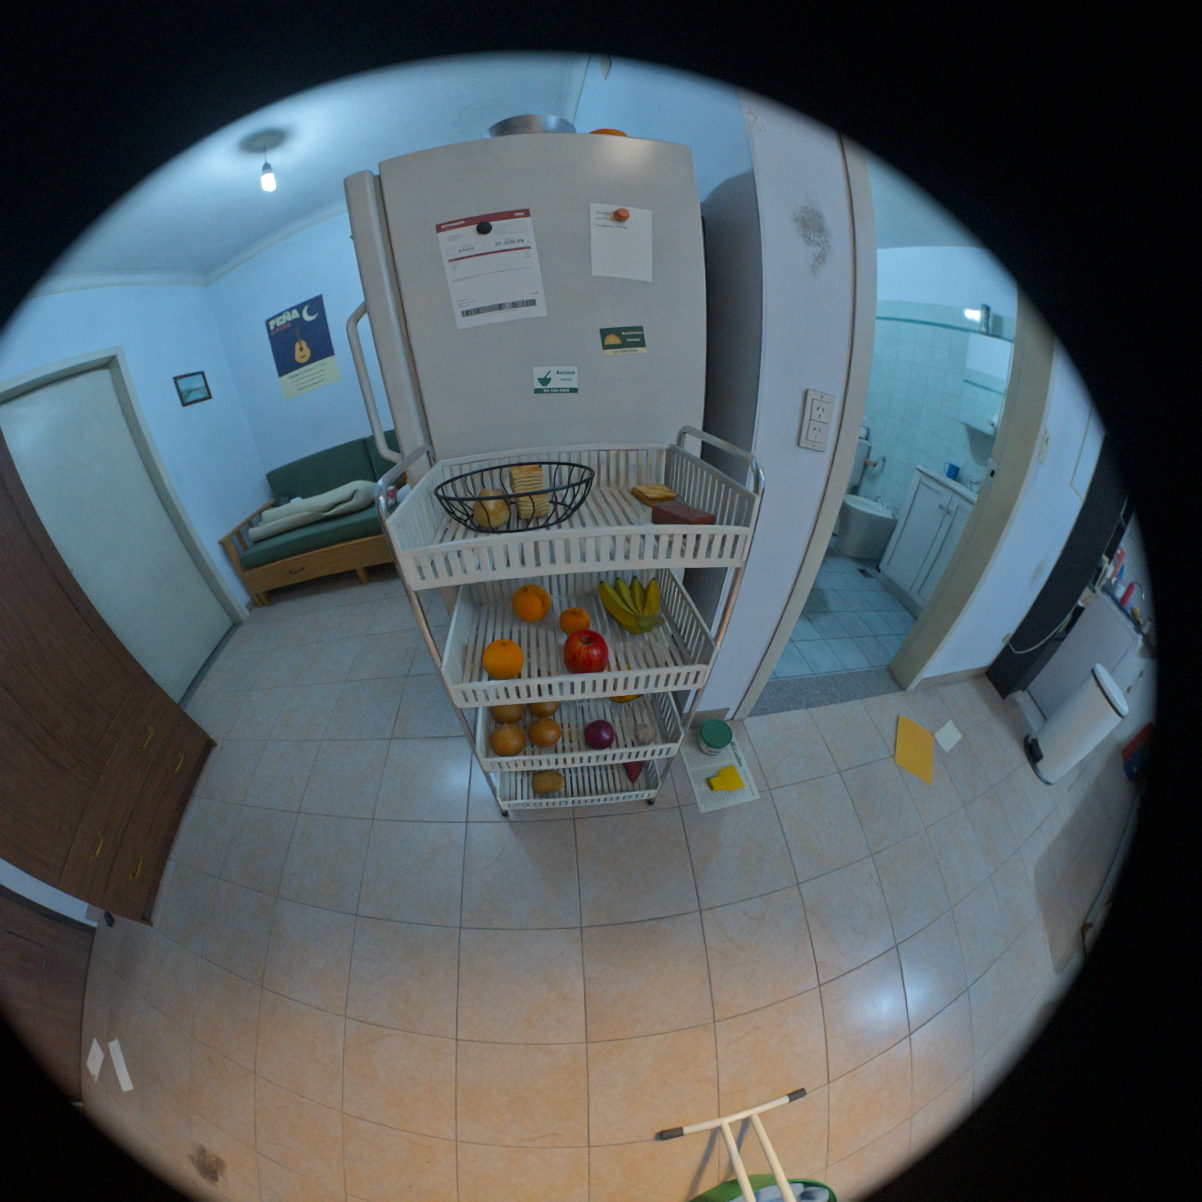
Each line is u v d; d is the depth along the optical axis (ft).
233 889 2.646
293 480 6.644
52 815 1.300
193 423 4.158
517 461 1.914
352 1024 1.831
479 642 2.215
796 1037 1.327
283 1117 0.984
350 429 6.416
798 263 0.671
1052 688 1.846
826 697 3.577
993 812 1.779
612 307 1.203
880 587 5.052
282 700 4.610
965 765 2.352
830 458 1.516
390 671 4.756
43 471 1.451
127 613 3.696
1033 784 1.594
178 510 4.360
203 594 5.582
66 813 1.482
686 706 3.400
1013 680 2.426
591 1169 0.857
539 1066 1.613
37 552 1.226
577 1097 1.386
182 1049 1.154
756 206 0.482
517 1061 1.654
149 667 4.213
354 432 6.486
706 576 2.603
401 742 3.909
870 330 0.795
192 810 3.332
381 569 6.993
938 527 3.225
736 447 1.092
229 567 6.008
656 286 1.077
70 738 1.718
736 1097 1.108
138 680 2.772
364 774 3.646
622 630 2.151
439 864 2.911
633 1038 1.699
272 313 3.891
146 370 2.521
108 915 1.952
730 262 0.934
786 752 3.202
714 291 1.221
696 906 2.377
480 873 2.831
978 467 2.367
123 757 2.420
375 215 0.706
